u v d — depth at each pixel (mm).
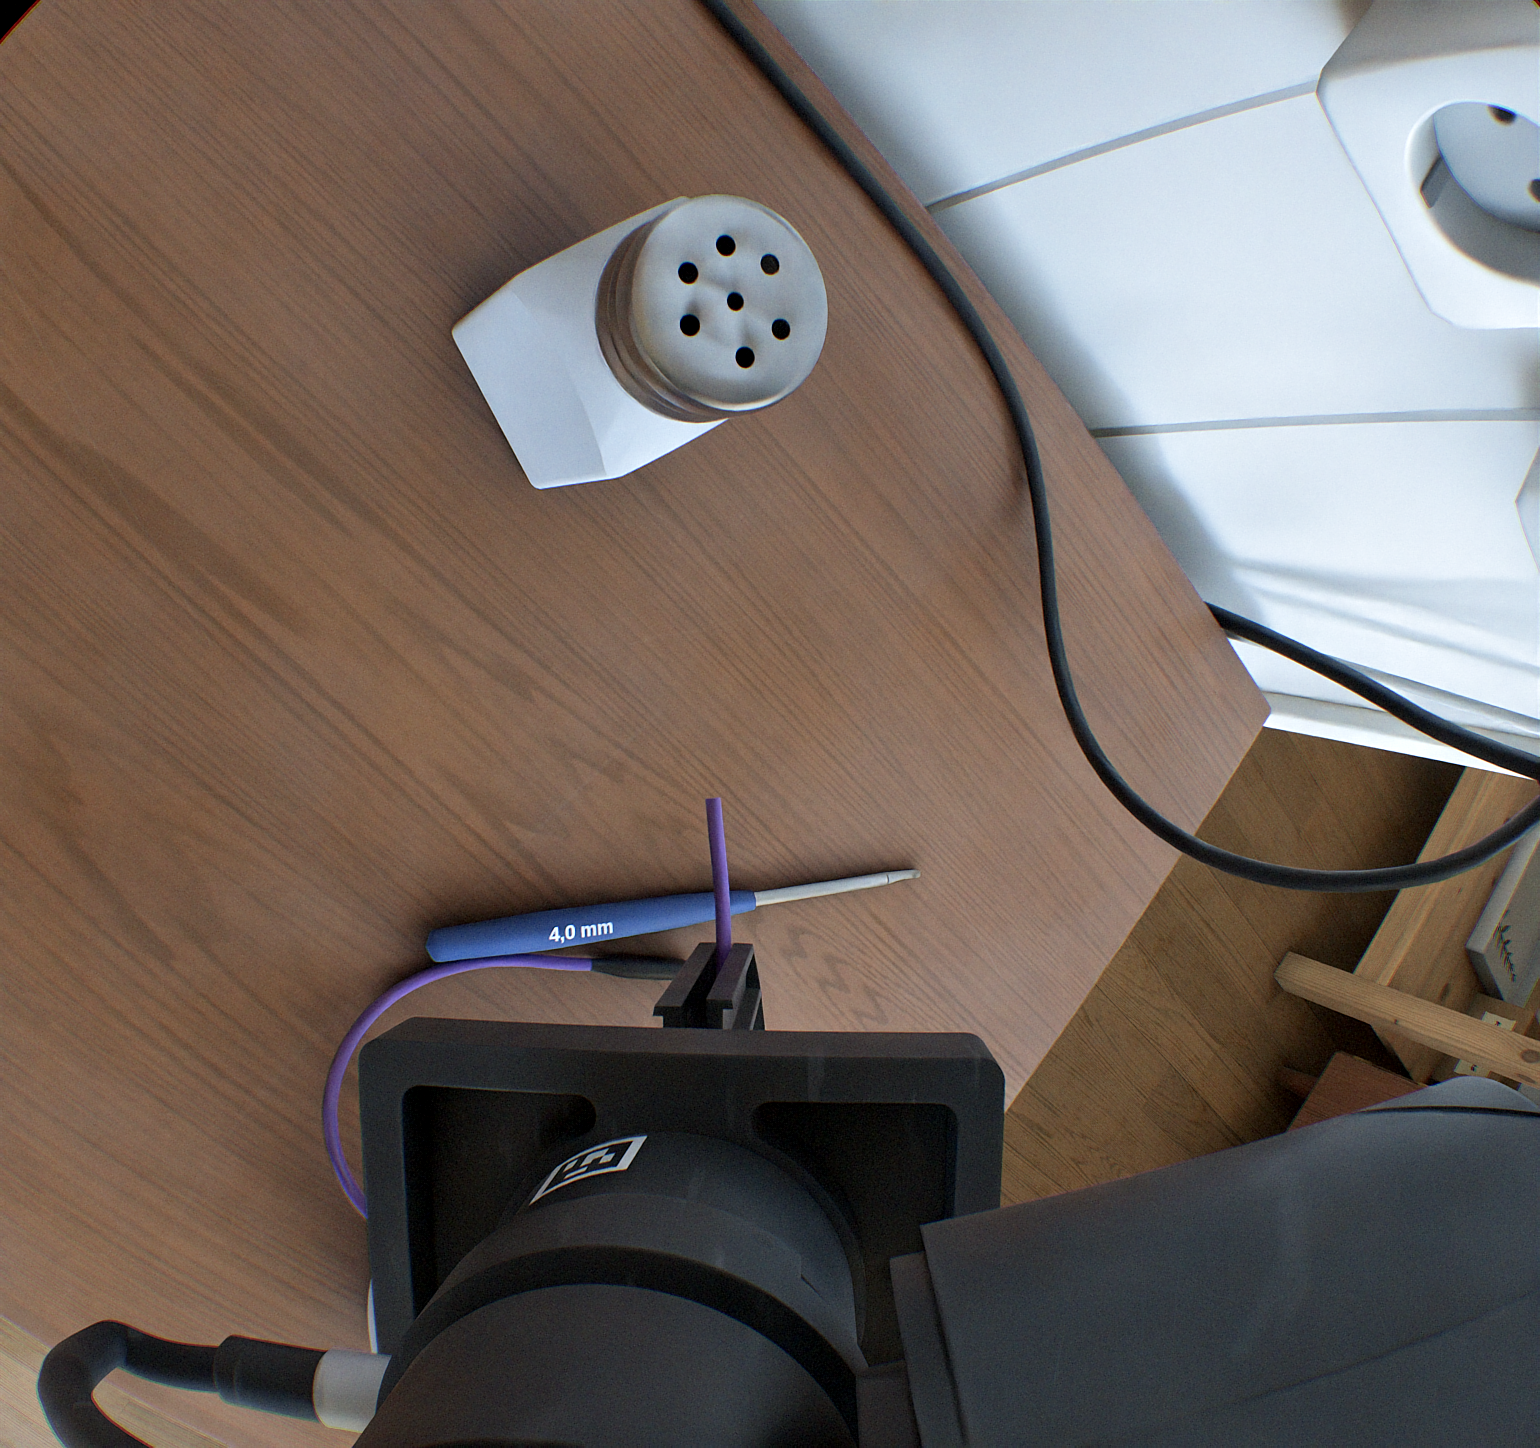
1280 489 362
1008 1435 77
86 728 241
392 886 282
